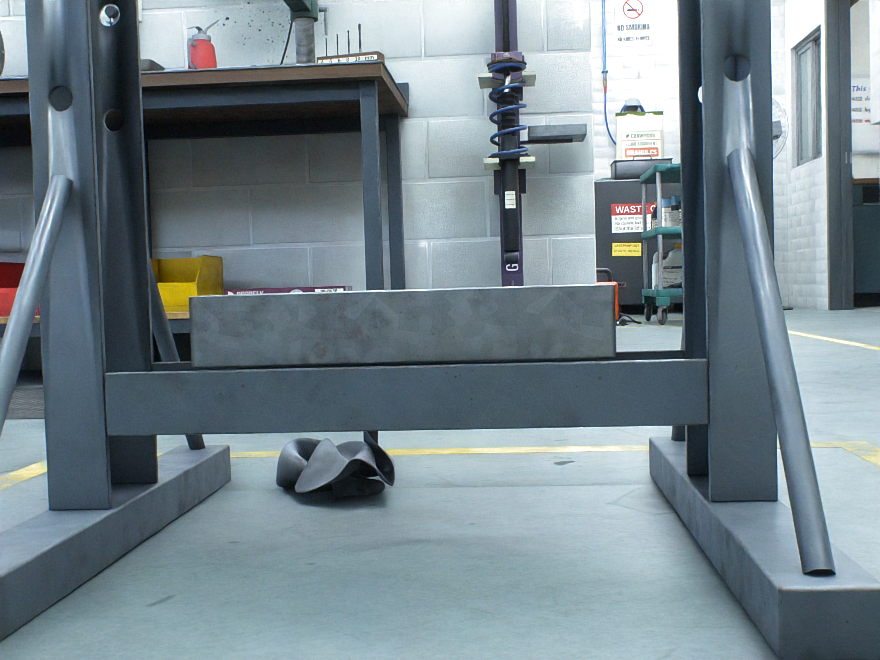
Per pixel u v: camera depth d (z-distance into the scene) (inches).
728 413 35.47
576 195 129.30
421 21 129.85
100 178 41.74
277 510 45.30
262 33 131.34
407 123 130.49
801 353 125.51
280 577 34.76
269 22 131.21
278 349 36.96
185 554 38.18
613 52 307.30
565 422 35.91
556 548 37.47
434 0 129.47
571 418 35.89
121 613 31.36
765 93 34.86
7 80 107.29
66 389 37.22
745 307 35.25
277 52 131.30
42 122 36.81
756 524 32.29
